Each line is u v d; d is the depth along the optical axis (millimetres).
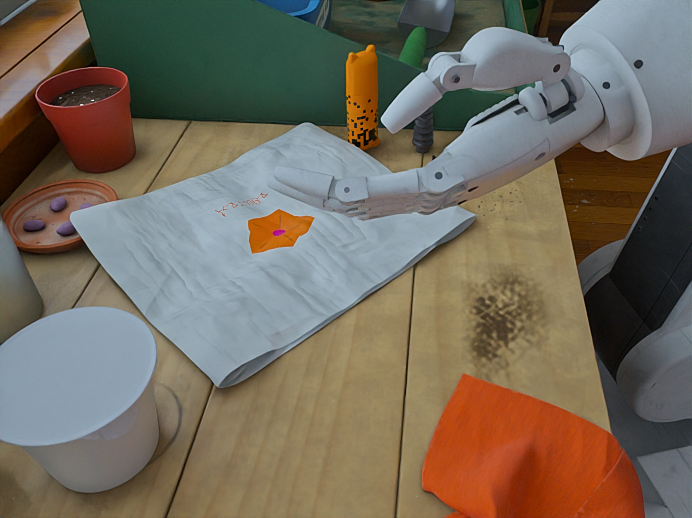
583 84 302
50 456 329
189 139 669
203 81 664
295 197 334
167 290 488
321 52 626
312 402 411
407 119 281
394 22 885
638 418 976
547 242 526
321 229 530
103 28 639
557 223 544
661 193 745
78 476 349
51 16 740
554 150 318
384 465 376
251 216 549
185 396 418
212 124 691
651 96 308
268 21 612
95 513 359
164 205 560
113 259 507
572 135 316
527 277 495
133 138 635
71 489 368
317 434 393
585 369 426
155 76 667
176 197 568
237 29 622
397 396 413
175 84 670
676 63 312
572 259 509
